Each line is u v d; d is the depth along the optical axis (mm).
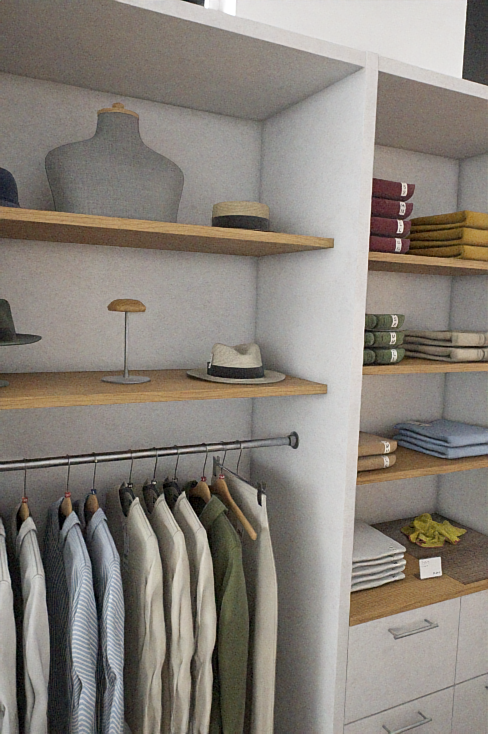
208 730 1500
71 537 1404
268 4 1931
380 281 2240
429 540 2176
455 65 2317
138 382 1543
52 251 1691
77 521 1424
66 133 1674
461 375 2369
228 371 1651
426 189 2294
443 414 2458
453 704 1874
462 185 2345
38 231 1436
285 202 1822
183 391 1445
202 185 1875
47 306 1701
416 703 1796
